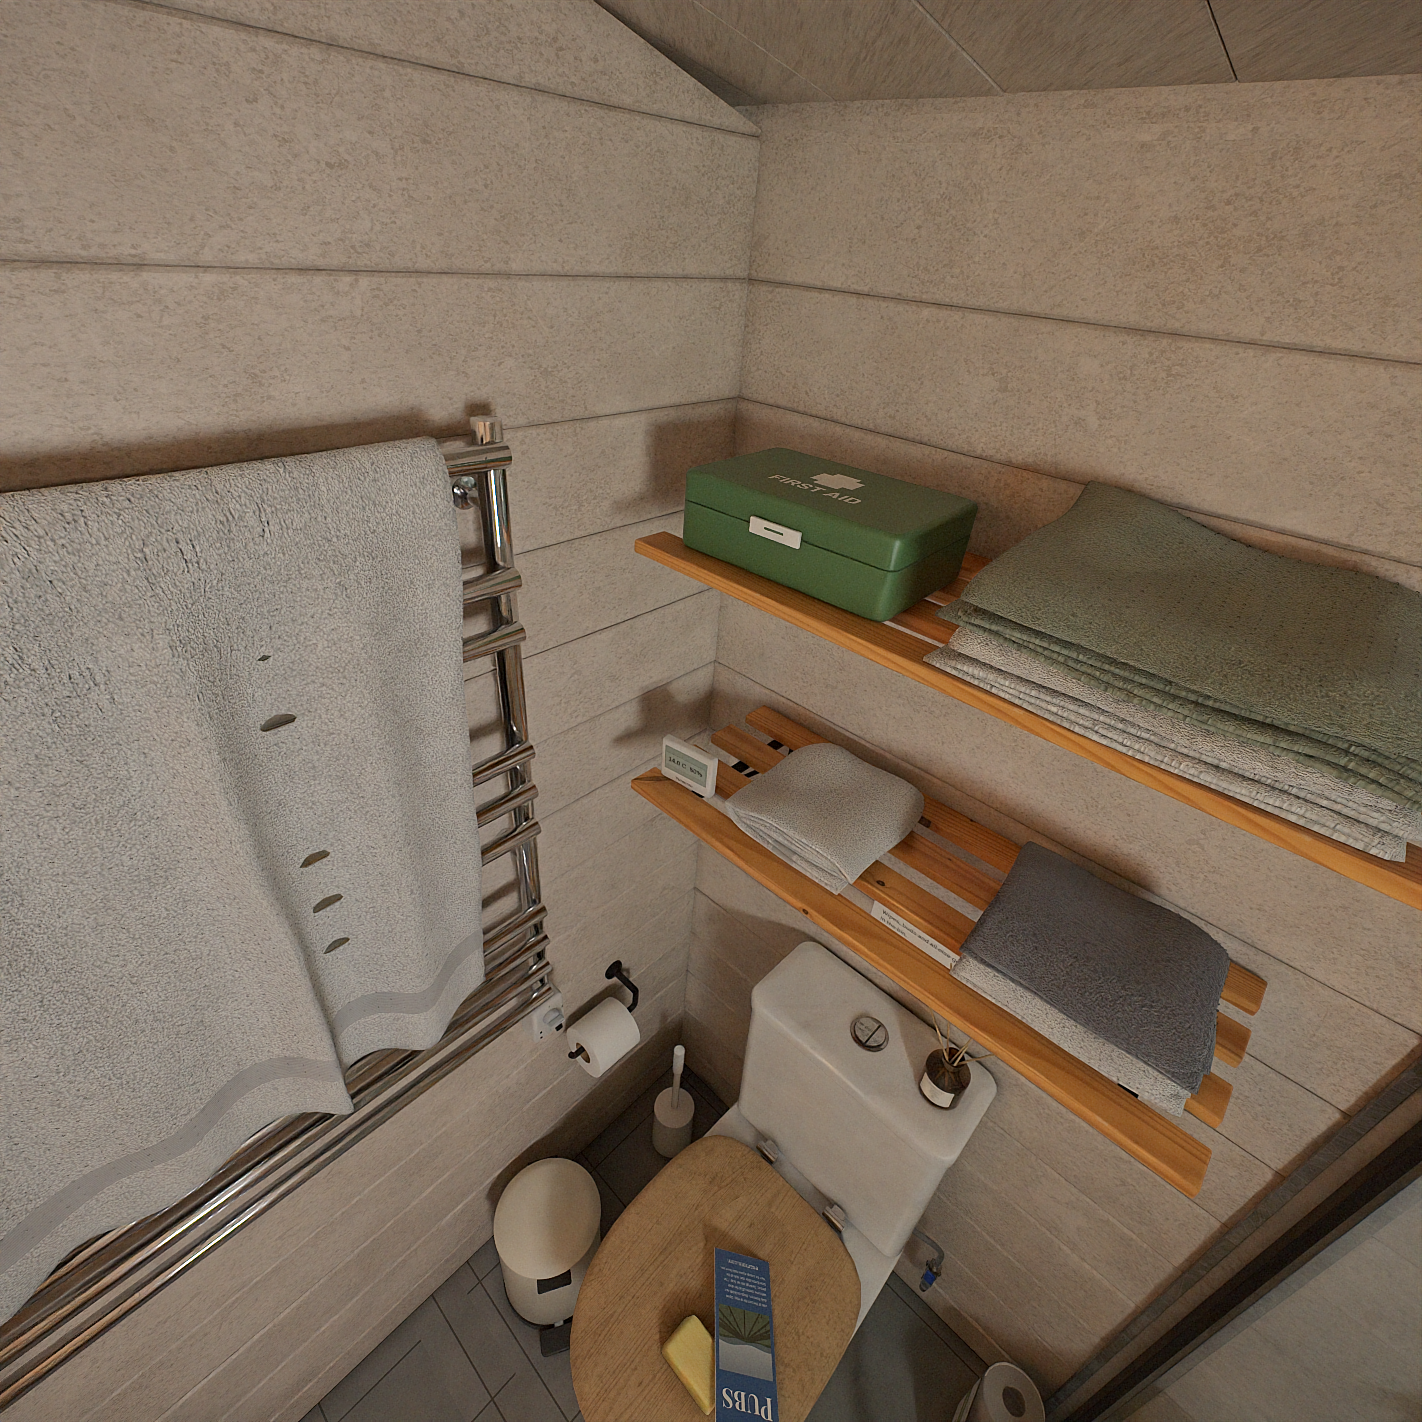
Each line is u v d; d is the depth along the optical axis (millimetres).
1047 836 925
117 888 575
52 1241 664
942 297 775
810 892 853
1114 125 630
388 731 674
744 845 911
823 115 793
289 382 608
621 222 767
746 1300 1109
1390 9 449
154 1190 720
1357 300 569
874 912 1190
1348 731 431
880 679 1015
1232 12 482
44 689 484
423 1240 1363
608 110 707
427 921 813
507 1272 1347
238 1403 1168
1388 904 700
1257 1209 902
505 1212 1369
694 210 826
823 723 1121
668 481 978
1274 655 479
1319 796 469
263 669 595
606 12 668
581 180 716
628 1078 1734
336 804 693
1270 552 662
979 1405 1274
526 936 1085
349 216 591
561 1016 1182
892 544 627
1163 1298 1058
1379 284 558
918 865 910
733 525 738
